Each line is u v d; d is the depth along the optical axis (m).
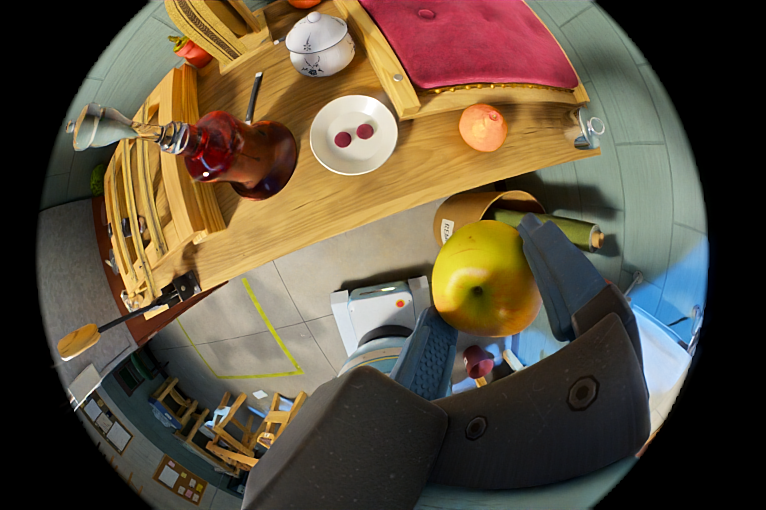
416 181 0.281
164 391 1.311
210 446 0.836
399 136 0.263
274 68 0.224
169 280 0.331
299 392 1.477
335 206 0.291
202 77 0.210
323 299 1.215
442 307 0.104
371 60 0.215
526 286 0.071
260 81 0.231
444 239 0.919
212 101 0.233
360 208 0.292
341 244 1.124
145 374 1.090
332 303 1.064
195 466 0.999
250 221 0.297
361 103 0.237
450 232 0.822
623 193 0.247
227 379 1.504
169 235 0.223
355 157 0.268
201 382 1.588
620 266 0.314
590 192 0.394
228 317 1.279
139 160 0.181
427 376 0.087
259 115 0.250
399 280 1.122
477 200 0.683
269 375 1.430
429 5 0.138
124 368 0.900
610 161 0.258
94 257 0.234
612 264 0.353
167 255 0.236
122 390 0.703
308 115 0.254
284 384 1.454
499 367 1.402
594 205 0.392
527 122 0.243
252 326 1.289
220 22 0.083
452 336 0.113
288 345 1.323
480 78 0.191
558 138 0.245
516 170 0.270
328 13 0.187
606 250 0.376
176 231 0.222
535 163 0.264
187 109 0.201
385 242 1.120
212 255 0.313
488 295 0.086
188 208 0.218
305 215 0.295
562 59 0.134
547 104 0.226
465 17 0.136
